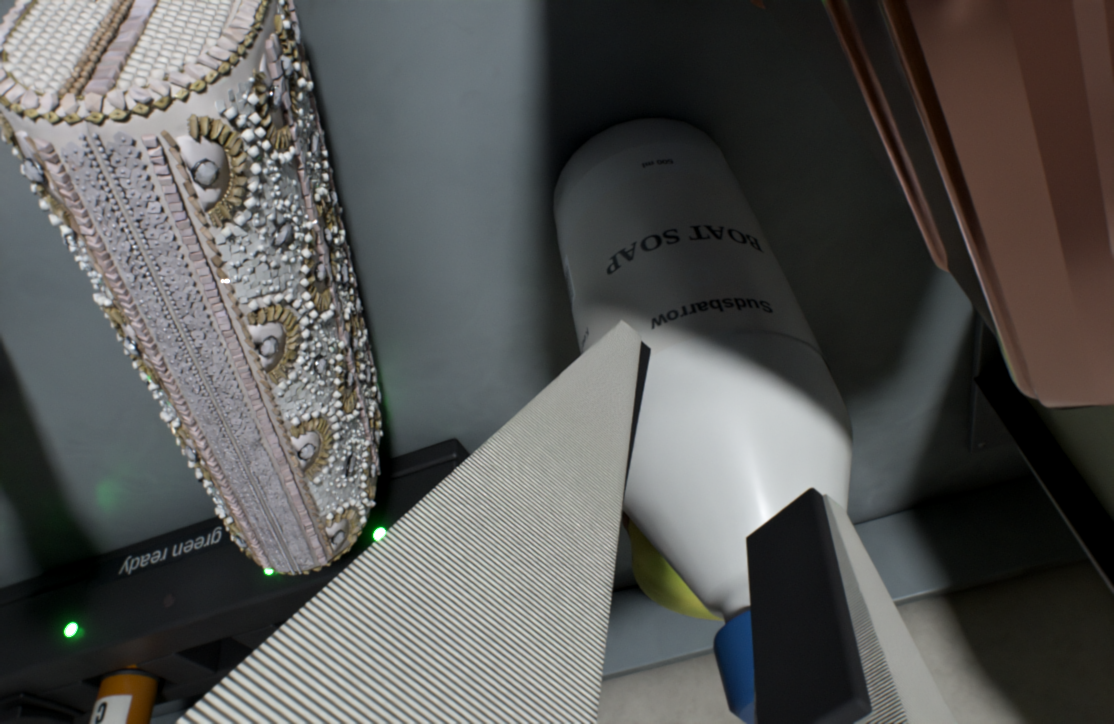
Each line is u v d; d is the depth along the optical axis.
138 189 0.165
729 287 0.221
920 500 0.535
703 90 0.283
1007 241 0.100
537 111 0.282
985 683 0.476
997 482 0.528
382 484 0.417
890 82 0.107
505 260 0.332
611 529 0.050
